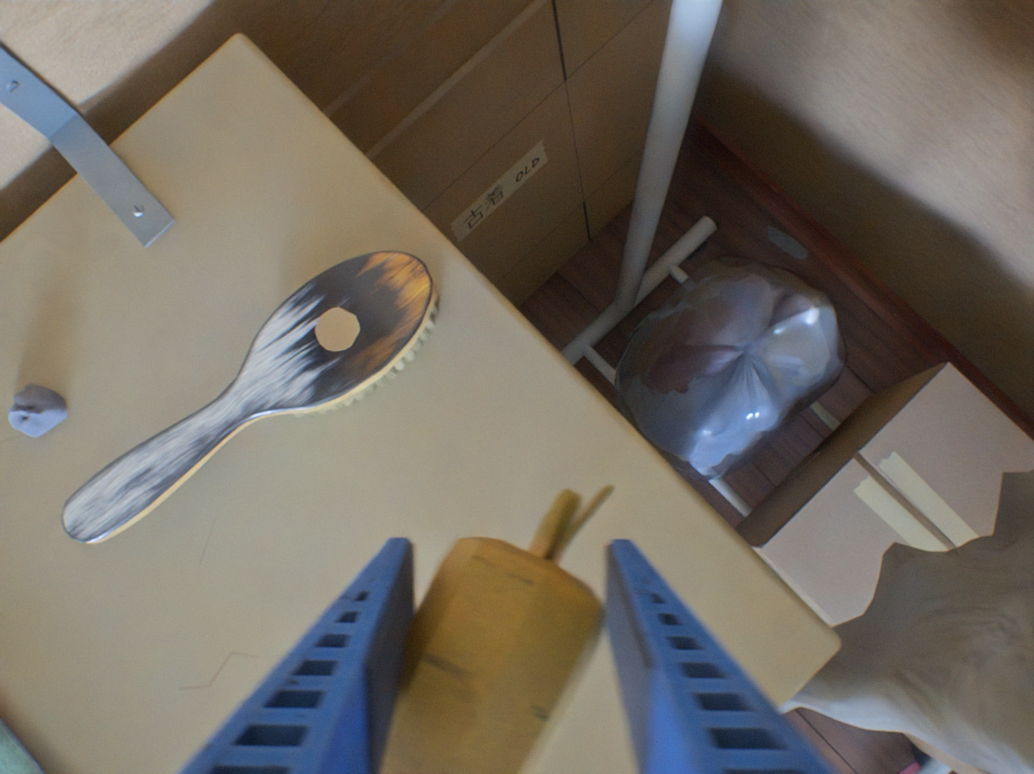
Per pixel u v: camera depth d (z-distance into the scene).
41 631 0.472
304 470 0.477
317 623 0.124
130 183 0.509
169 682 0.463
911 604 0.564
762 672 0.445
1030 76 0.742
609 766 0.442
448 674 0.140
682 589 0.454
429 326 0.480
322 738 0.094
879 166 1.016
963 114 0.842
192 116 0.516
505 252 1.128
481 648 0.140
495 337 0.482
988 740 0.380
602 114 1.037
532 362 0.479
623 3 0.887
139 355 0.494
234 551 0.472
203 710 0.460
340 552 0.469
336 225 0.499
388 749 0.138
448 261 0.491
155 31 0.520
